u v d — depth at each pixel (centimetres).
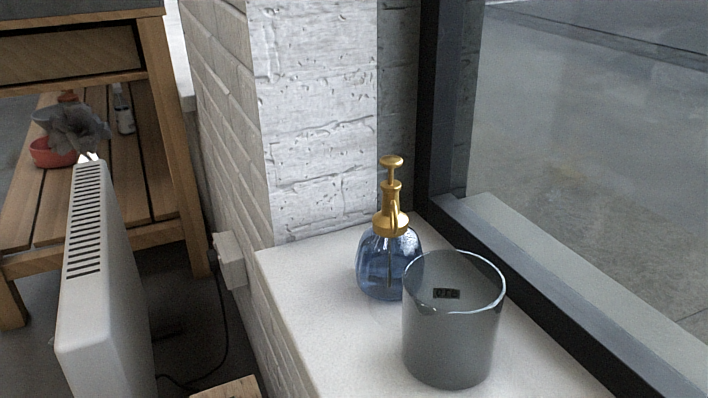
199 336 135.0
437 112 62.4
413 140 67.9
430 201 67.7
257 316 102.7
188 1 94.0
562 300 49.7
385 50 60.3
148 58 122.2
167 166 176.2
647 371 41.9
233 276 101.6
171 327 135.4
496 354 49.1
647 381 41.0
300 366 50.6
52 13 110.5
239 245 104.3
